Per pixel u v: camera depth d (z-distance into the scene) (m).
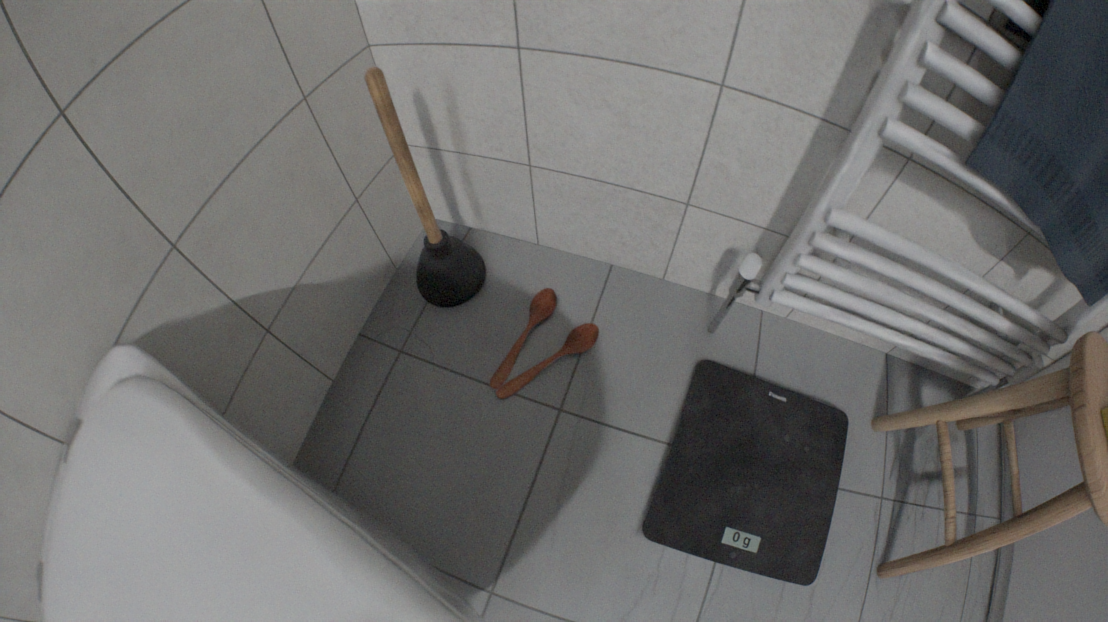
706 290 0.723
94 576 0.095
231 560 0.122
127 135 0.202
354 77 0.476
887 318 0.456
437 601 0.136
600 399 0.637
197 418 0.162
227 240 0.371
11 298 0.113
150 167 0.241
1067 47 0.090
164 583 0.108
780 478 0.544
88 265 0.198
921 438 0.575
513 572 0.512
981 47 0.156
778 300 0.520
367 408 0.629
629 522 0.546
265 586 0.119
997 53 0.148
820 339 0.681
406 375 0.658
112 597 0.093
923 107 0.227
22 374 0.128
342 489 0.562
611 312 0.712
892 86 0.237
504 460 0.592
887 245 0.363
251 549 0.127
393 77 0.519
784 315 0.697
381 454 0.592
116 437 0.143
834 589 0.470
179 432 0.151
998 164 0.210
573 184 0.614
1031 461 0.422
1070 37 0.082
